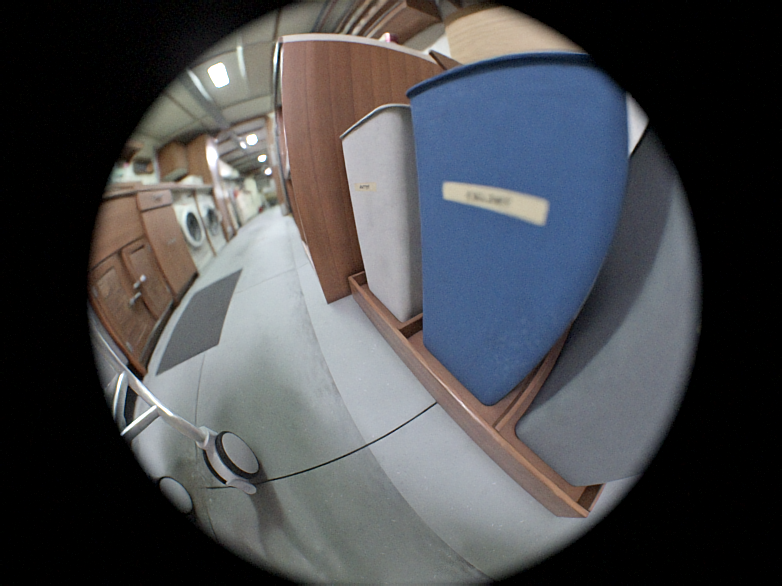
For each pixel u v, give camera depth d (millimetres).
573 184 65
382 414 299
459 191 153
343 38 135
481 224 151
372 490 178
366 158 264
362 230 415
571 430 102
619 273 106
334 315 539
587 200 62
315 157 344
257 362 392
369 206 333
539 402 183
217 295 695
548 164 74
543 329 129
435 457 223
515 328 159
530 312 137
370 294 546
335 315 538
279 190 2310
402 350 362
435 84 96
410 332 397
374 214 329
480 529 91
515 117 71
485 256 163
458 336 254
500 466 178
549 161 72
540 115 55
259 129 1832
